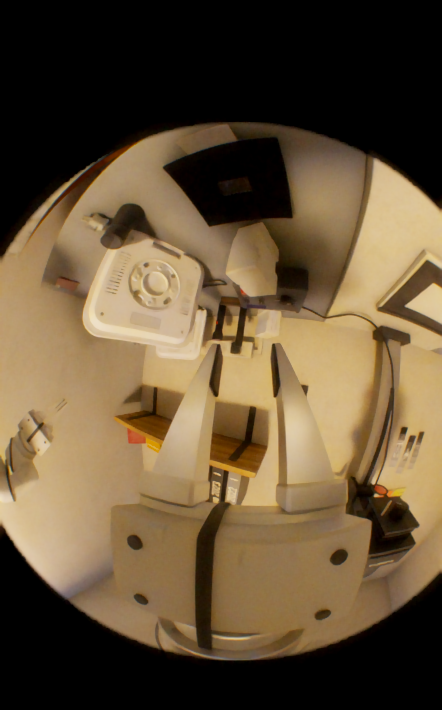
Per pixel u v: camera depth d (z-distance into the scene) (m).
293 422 0.069
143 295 0.193
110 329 0.171
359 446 0.462
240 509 0.058
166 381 0.719
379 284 0.178
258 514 0.051
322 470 0.056
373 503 0.224
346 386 0.476
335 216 0.098
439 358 0.305
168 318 0.235
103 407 0.570
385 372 0.348
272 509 0.057
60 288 0.227
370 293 0.217
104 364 0.550
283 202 0.096
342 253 0.166
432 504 0.264
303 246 0.182
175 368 0.698
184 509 0.053
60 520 0.241
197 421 0.073
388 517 0.165
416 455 0.360
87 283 0.265
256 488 0.598
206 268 0.289
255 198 0.097
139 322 0.199
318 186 0.059
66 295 0.291
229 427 0.623
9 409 0.137
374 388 0.439
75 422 0.433
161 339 0.241
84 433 0.475
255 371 0.579
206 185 0.075
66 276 0.188
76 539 0.272
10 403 0.143
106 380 0.573
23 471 0.090
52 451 0.313
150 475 0.056
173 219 0.138
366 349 0.442
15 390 0.166
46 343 0.273
